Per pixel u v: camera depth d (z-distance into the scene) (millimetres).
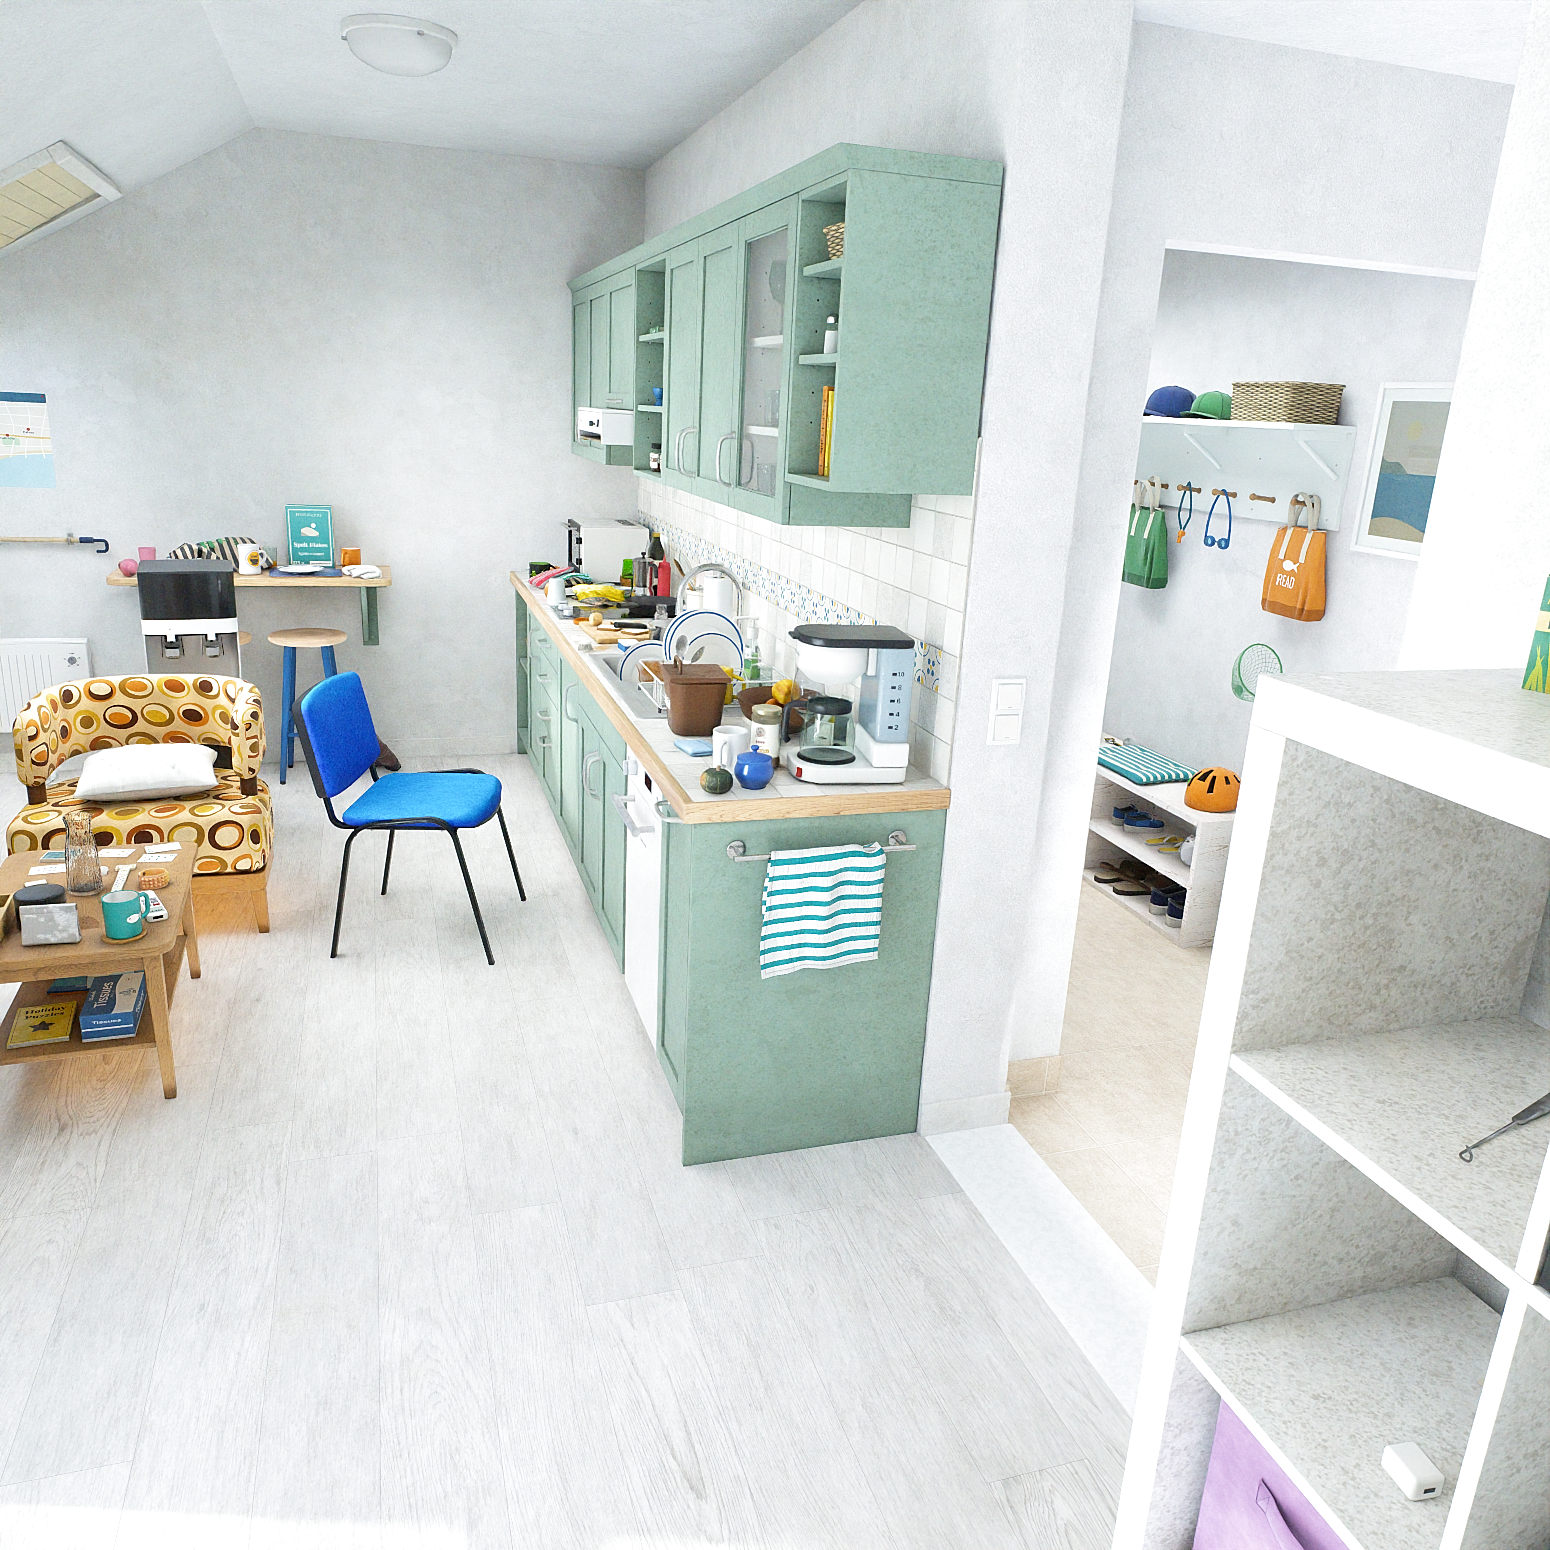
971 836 2784
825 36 3267
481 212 5240
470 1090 3079
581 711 3974
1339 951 1238
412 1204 2639
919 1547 1902
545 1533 1893
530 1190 2705
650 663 3966
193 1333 2252
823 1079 2866
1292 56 2580
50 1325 2253
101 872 3223
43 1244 2461
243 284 5045
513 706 5910
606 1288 2420
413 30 3359
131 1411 2076
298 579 5052
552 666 4616
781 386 2719
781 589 3790
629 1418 2115
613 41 3465
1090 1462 2074
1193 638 4533
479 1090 3081
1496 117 2775
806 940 2655
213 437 5175
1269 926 1198
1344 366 3775
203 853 3743
